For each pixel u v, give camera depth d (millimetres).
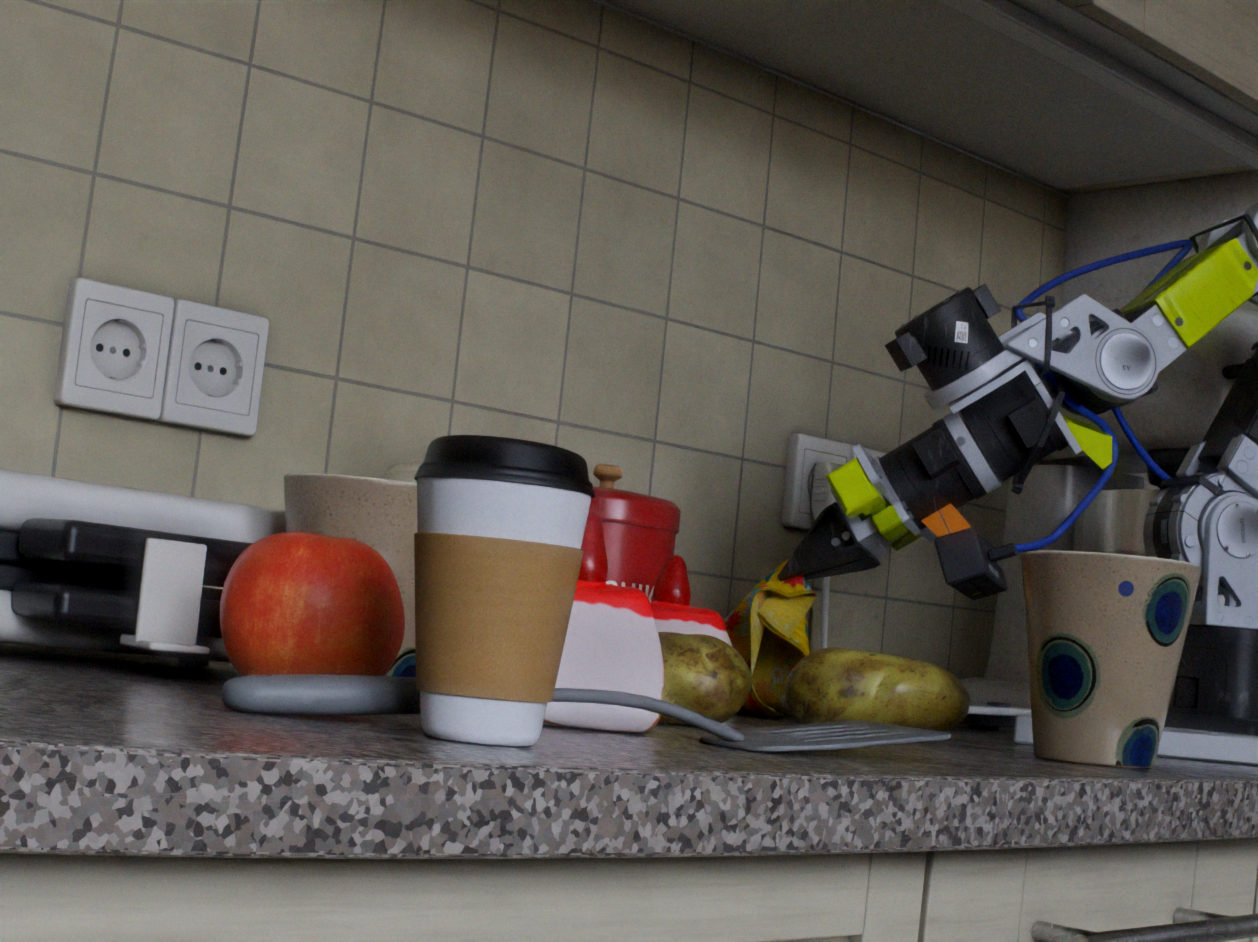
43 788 448
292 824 498
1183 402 1347
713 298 1463
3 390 1060
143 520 881
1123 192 1758
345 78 1226
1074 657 879
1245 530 1109
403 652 867
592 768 573
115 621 808
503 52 1319
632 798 584
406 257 1261
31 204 1071
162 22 1131
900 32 1387
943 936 757
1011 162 1714
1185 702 1115
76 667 840
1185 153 1614
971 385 1096
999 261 1723
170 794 472
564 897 616
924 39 1397
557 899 614
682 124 1441
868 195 1593
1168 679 884
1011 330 1170
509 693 623
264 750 504
